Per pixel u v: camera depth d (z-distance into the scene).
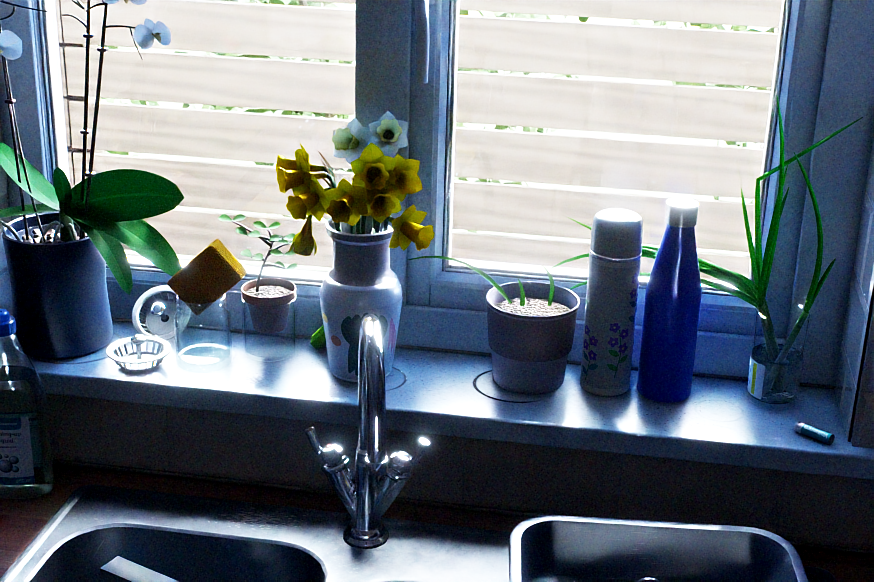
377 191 1.600
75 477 1.761
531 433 1.627
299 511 1.690
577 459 1.660
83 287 1.735
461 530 1.658
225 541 1.636
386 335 1.687
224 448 1.743
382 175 1.594
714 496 1.646
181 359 1.765
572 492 1.678
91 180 1.712
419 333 1.807
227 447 1.741
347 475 1.603
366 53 1.674
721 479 1.636
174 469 1.769
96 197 1.718
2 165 1.713
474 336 1.795
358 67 1.683
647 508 1.669
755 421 1.641
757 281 1.659
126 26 1.611
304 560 1.614
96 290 1.757
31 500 1.704
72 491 1.727
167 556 1.657
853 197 1.637
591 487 1.671
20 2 1.728
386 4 1.647
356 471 1.597
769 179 1.678
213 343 1.816
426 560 1.595
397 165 1.621
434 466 1.699
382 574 1.565
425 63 1.625
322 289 1.684
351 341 1.676
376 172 1.609
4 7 1.734
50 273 1.706
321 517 1.680
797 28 1.588
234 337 1.837
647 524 1.554
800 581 1.467
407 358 1.787
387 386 1.705
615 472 1.658
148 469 1.774
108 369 1.730
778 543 1.531
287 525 1.660
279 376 1.724
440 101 1.700
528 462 1.673
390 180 1.606
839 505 1.622
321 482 1.737
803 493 1.624
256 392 1.678
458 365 1.771
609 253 1.619
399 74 1.677
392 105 1.694
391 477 1.583
